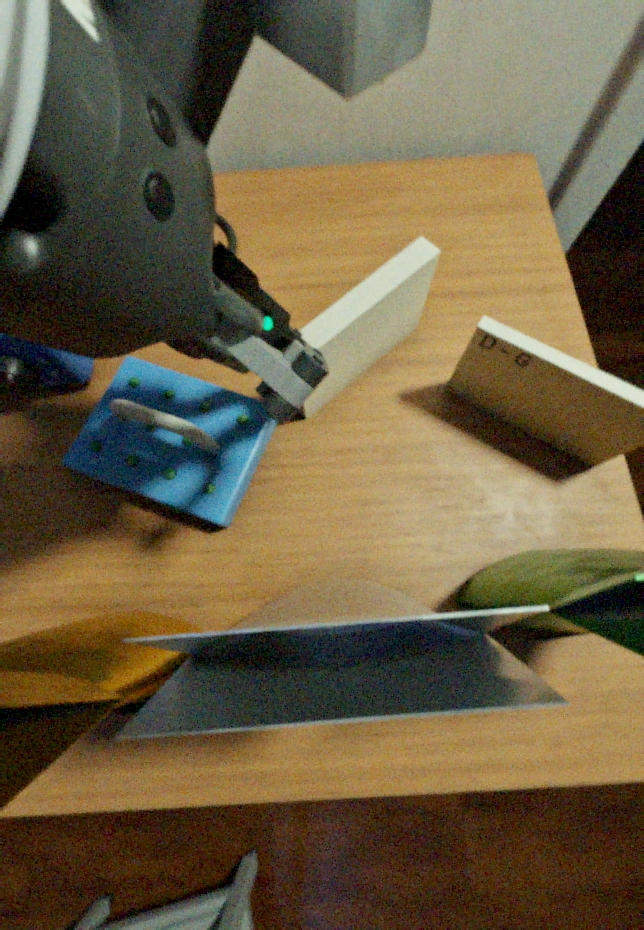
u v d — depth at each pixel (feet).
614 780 0.736
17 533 0.897
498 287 1.068
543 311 1.042
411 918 2.716
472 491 0.903
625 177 4.675
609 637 0.377
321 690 0.380
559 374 0.733
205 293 0.339
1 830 2.915
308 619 0.444
